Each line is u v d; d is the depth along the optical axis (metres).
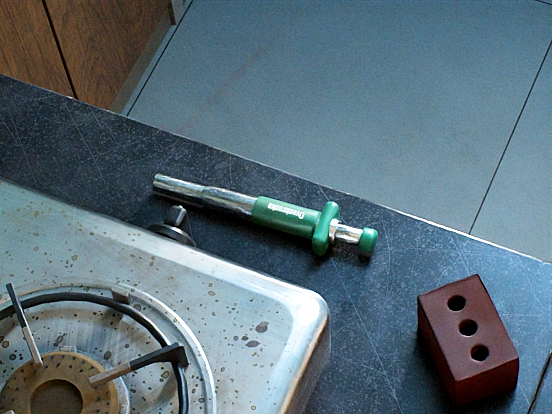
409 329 1.180
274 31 2.360
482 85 2.282
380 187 2.210
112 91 2.177
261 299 1.100
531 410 1.141
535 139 2.230
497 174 2.206
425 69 2.304
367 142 2.249
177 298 1.106
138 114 2.305
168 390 1.071
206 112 2.297
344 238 1.204
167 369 1.079
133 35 2.181
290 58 2.333
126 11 2.128
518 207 2.177
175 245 1.127
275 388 1.065
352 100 2.287
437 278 1.199
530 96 2.266
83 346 1.093
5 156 1.286
